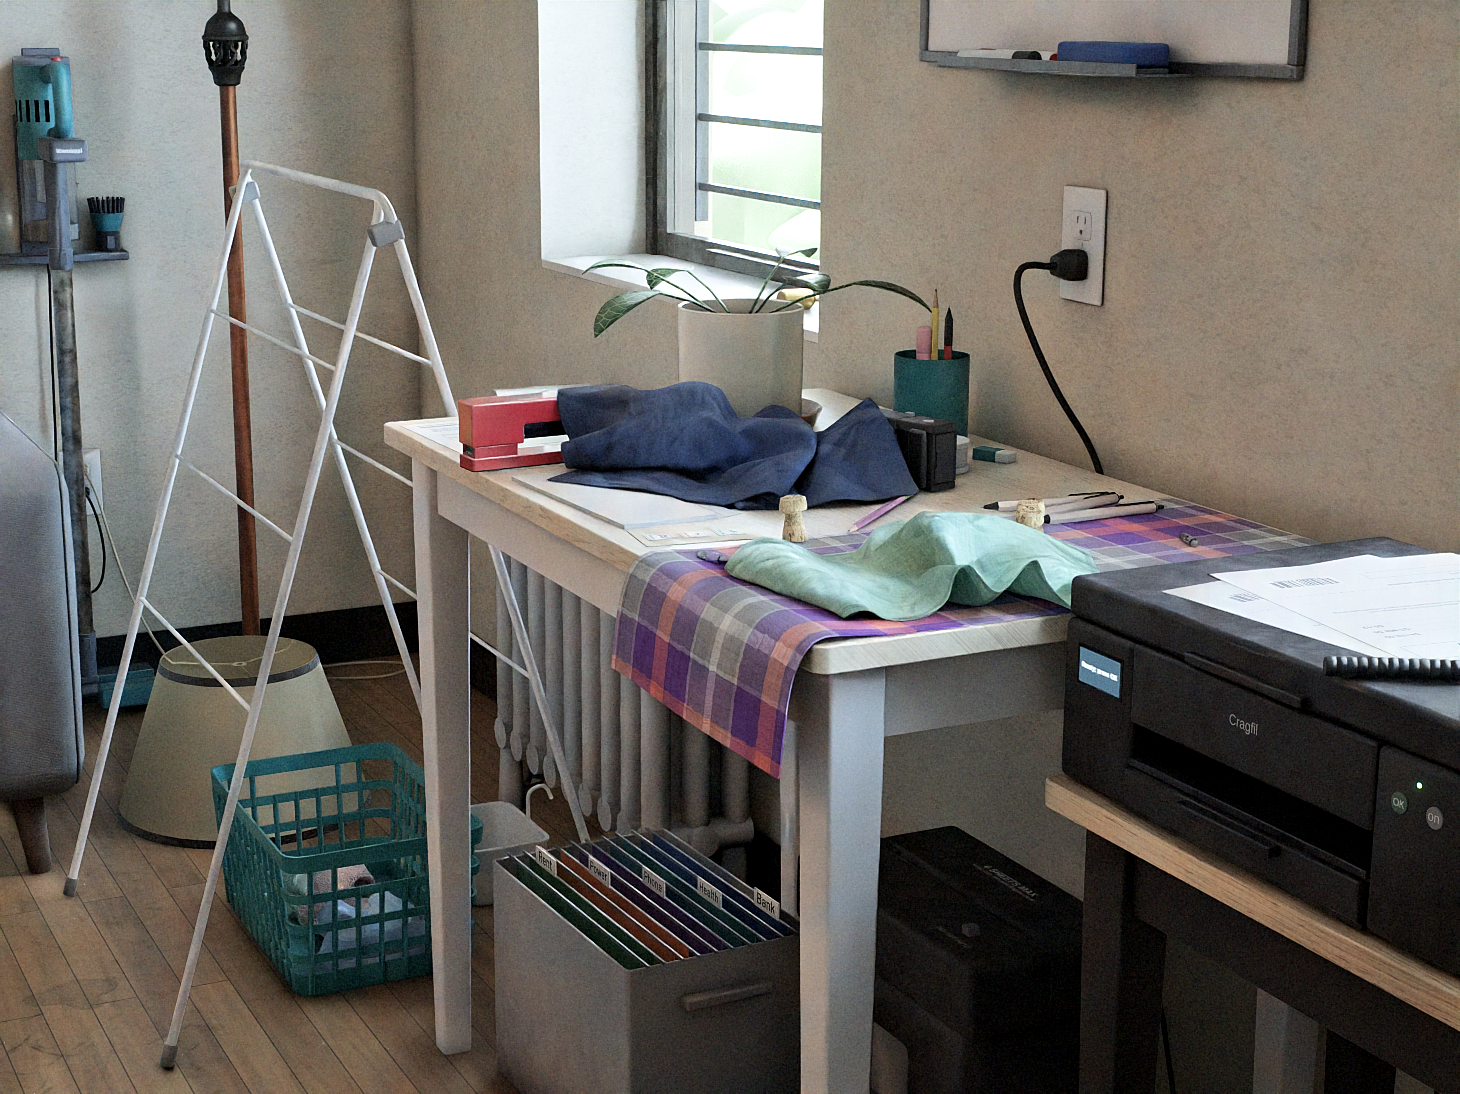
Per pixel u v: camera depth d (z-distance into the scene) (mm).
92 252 3819
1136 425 2243
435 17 3911
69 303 3717
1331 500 2000
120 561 3996
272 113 3951
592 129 3580
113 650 4020
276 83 3943
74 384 3748
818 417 2511
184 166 3902
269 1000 2792
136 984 2836
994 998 1966
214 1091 2559
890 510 2100
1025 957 1979
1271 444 2064
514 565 3306
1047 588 1739
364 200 4057
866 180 2664
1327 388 1990
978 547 1830
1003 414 2453
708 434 2191
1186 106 2125
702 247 3491
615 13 3557
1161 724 1615
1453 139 1829
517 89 3608
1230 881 1546
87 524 3956
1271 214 2034
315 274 4045
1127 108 2206
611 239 3634
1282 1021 1988
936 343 2410
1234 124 2067
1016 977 1972
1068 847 2423
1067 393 2343
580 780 3192
